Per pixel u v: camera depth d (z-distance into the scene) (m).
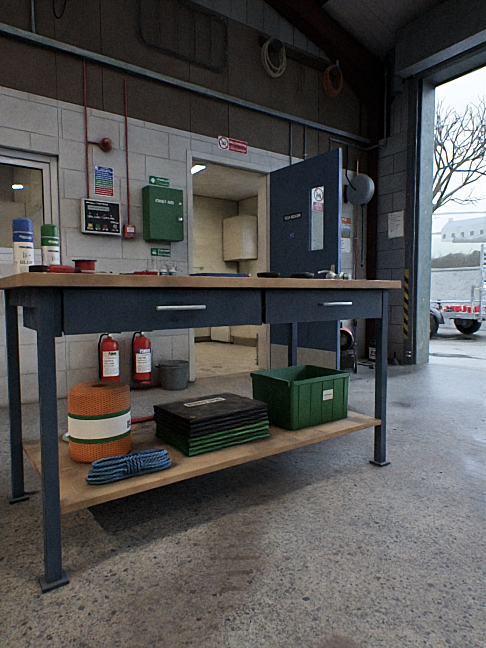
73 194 3.428
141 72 3.652
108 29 3.524
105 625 1.086
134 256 3.741
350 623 1.088
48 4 3.263
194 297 1.434
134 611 1.133
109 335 3.524
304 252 4.162
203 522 1.569
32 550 1.406
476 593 1.196
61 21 3.320
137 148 3.710
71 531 1.516
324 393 1.992
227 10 4.153
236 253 7.340
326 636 1.047
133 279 1.281
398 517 1.598
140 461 1.430
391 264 5.258
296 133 4.733
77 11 3.382
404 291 5.040
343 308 1.857
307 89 4.793
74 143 3.414
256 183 6.585
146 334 3.840
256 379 2.078
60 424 2.771
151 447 1.701
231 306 1.521
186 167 3.986
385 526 1.537
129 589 1.217
